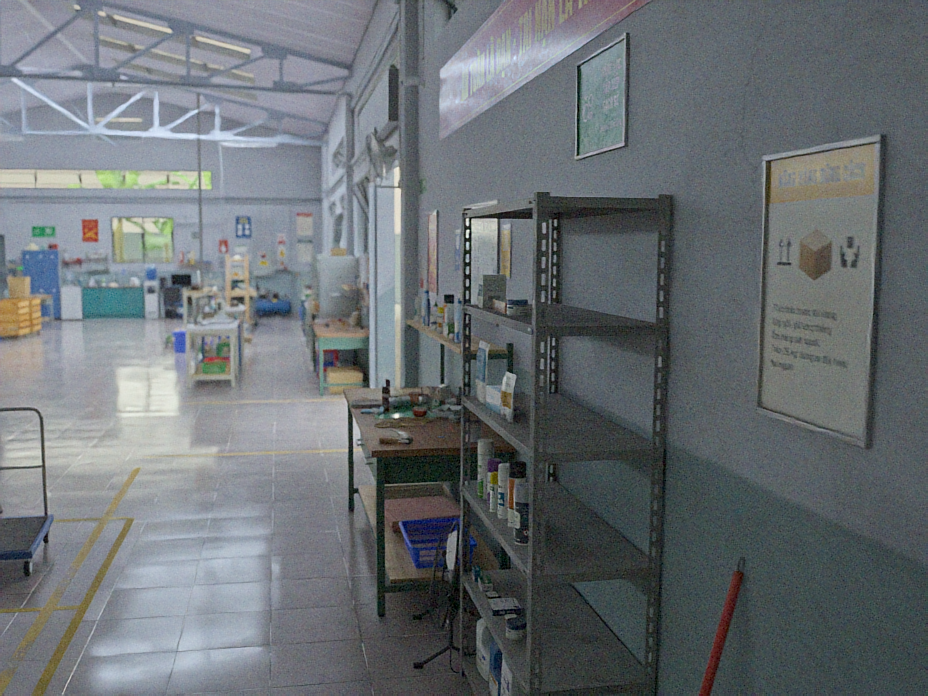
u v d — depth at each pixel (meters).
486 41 5.088
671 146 2.732
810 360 2.021
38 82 20.272
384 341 11.116
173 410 10.288
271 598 4.765
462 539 3.821
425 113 7.249
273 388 11.960
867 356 1.805
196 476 7.312
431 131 6.980
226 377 11.975
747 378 2.310
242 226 24.151
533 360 2.701
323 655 4.094
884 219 1.766
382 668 3.970
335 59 13.991
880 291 1.783
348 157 14.237
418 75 7.575
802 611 2.070
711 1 2.455
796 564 2.094
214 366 12.003
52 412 10.099
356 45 12.794
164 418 9.798
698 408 2.587
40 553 5.412
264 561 5.331
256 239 24.267
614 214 3.211
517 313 3.103
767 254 2.194
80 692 3.707
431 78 6.943
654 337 2.886
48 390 11.665
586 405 3.542
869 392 1.806
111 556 5.378
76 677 3.839
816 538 2.013
